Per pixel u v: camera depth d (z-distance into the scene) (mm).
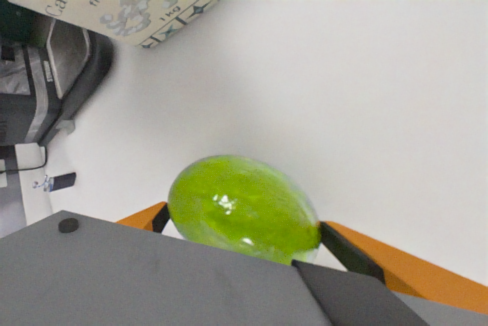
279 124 95
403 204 68
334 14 77
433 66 61
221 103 118
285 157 94
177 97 144
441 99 61
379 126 71
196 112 132
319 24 81
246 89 106
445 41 59
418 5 63
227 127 116
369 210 74
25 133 362
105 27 121
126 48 189
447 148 61
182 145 144
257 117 103
